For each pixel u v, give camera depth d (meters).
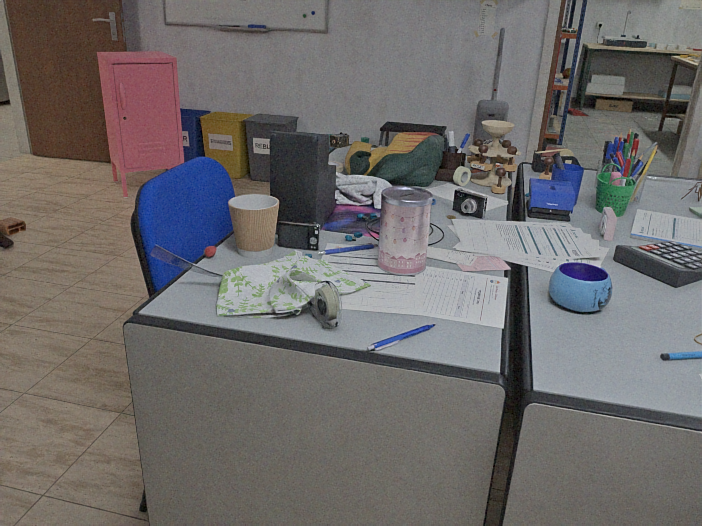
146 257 1.309
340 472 1.014
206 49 4.297
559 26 3.846
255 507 1.096
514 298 2.259
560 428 0.846
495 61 3.873
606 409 0.829
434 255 1.294
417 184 1.759
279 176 1.315
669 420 0.812
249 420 1.018
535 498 0.902
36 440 1.793
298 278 1.062
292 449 1.020
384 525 1.037
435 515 1.001
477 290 1.151
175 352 0.999
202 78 4.388
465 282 1.182
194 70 4.379
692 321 1.071
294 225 1.283
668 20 7.620
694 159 3.816
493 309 1.083
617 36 7.825
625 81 8.005
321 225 1.407
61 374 2.100
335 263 1.240
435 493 0.983
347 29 4.015
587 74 7.512
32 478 1.655
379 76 4.083
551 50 3.771
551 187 1.655
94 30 4.201
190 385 1.019
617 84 7.670
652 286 1.198
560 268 1.126
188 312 1.032
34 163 4.509
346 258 1.265
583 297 1.056
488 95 3.963
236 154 4.252
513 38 3.796
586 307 1.063
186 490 1.122
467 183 1.814
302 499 1.060
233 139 4.208
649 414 0.822
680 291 1.182
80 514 1.550
